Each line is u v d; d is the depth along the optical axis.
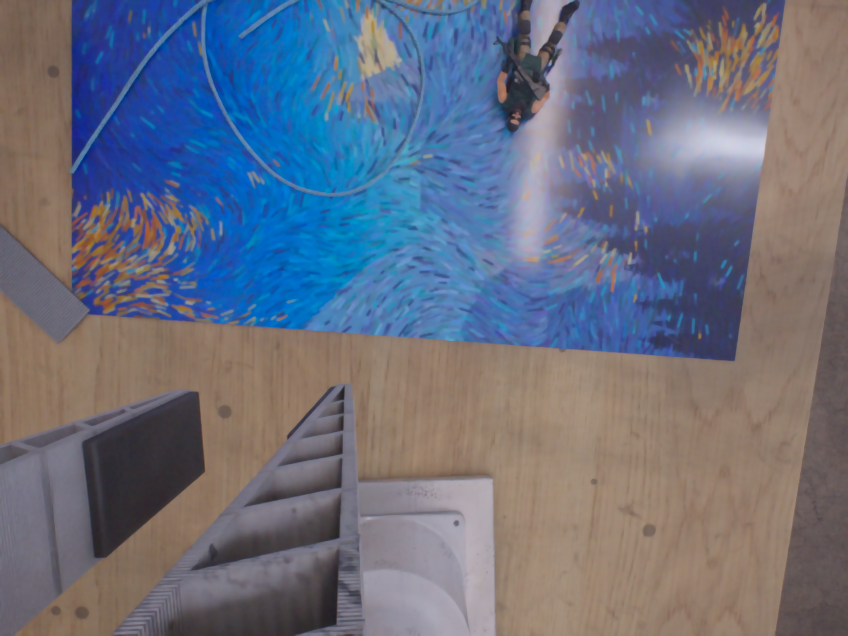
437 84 0.362
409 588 0.315
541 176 0.371
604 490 0.399
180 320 0.376
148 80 0.358
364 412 0.388
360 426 0.389
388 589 0.314
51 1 0.352
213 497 0.393
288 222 0.370
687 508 0.402
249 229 0.370
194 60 0.357
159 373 0.381
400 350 0.384
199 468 0.099
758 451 0.398
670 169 0.372
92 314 0.374
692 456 0.398
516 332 0.383
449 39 0.359
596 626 0.411
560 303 0.381
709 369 0.390
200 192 0.367
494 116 0.365
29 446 0.063
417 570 0.319
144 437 0.080
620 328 0.384
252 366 0.382
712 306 0.384
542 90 0.339
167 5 0.353
